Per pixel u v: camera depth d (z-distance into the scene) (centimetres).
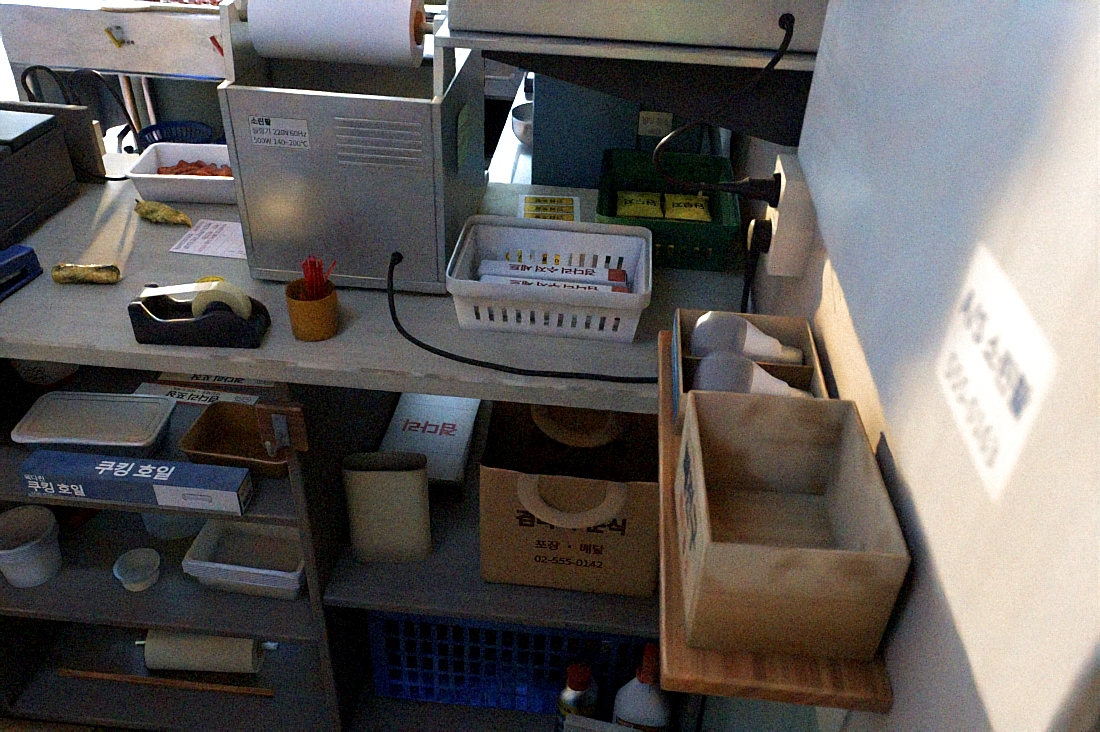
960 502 27.4
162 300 112.1
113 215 138.2
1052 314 22.8
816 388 81.2
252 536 154.0
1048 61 24.2
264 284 123.2
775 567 56.3
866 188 40.5
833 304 82.8
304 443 114.8
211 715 159.5
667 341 91.9
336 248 118.7
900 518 60.4
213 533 150.6
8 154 125.7
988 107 27.9
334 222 116.5
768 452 71.2
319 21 105.0
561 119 152.7
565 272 121.7
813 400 68.1
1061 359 22.2
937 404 29.9
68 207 139.7
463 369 108.8
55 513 159.0
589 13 91.5
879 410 66.8
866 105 41.7
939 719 51.5
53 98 280.3
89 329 112.7
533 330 115.0
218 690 162.6
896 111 37.1
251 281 123.8
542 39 92.7
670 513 71.7
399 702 162.9
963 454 27.5
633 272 126.1
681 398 77.4
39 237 131.6
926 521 30.0
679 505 69.5
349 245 118.3
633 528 129.2
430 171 111.3
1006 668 23.7
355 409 144.5
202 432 136.7
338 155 111.0
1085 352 21.1
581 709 146.6
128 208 140.3
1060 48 23.6
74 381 149.7
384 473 130.1
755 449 71.1
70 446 132.1
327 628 139.2
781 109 95.7
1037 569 22.5
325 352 110.6
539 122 153.4
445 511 150.6
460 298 112.6
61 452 128.3
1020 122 25.6
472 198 136.0
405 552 139.7
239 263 127.7
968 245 28.5
